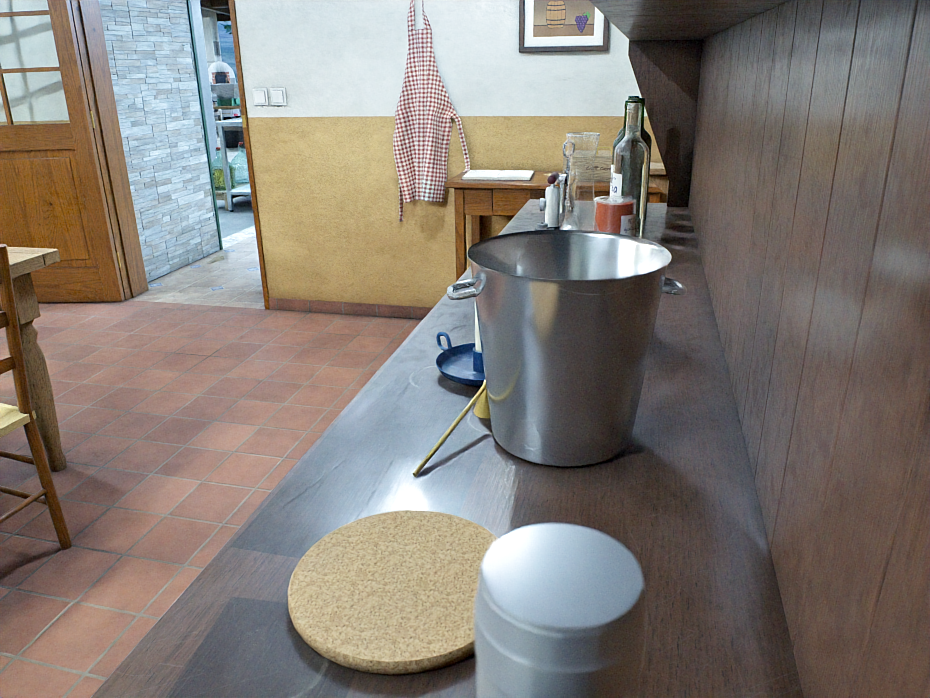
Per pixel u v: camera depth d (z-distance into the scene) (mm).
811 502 474
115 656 1664
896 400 336
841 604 392
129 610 1809
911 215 333
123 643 1703
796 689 460
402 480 707
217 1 13868
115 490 2335
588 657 118
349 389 3041
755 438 700
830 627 409
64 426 2763
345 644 490
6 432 1832
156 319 3938
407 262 3758
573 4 3116
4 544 2067
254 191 3813
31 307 2256
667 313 1156
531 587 126
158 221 4688
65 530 2031
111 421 2798
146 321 3910
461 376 929
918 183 326
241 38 3537
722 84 1257
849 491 396
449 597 532
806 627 459
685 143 1928
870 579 351
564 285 628
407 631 501
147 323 3879
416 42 3289
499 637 123
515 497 675
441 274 3736
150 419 2809
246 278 4671
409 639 494
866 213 401
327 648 488
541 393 685
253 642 508
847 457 404
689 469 715
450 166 3519
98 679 1599
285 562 592
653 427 799
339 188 3700
